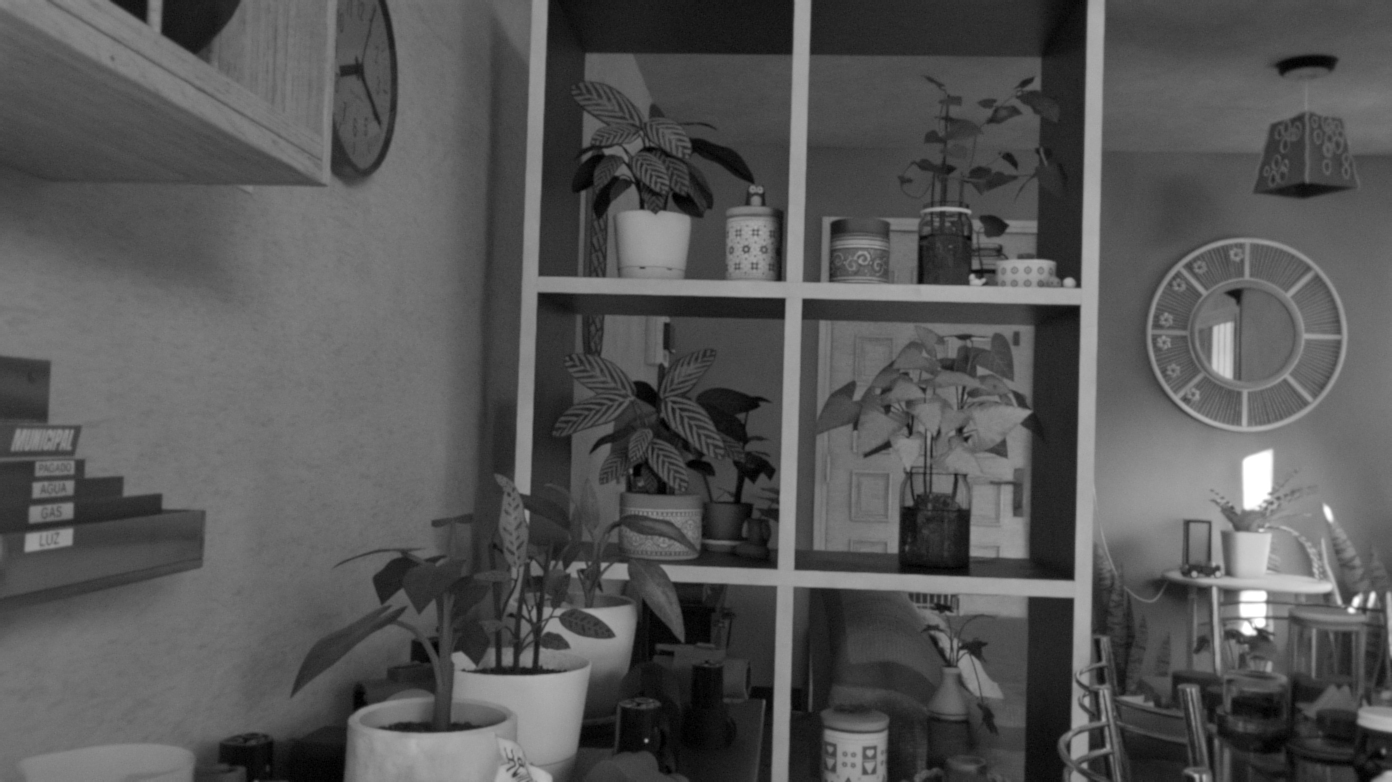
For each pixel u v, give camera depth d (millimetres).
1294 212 5165
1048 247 2186
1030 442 5217
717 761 1423
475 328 2180
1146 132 4901
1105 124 4799
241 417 1263
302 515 1429
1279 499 4857
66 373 957
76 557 755
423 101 1841
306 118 898
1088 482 1912
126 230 1036
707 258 5338
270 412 1333
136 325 1057
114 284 1021
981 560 2204
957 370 2168
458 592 1094
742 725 1603
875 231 1998
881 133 5051
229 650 1252
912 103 4587
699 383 5323
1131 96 4406
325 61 899
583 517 1572
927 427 2009
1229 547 4814
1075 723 1902
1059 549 2026
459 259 2063
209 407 1193
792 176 1961
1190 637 4968
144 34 648
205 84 716
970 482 5227
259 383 1304
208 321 1186
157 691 1110
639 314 2312
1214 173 5194
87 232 980
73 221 960
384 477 1714
